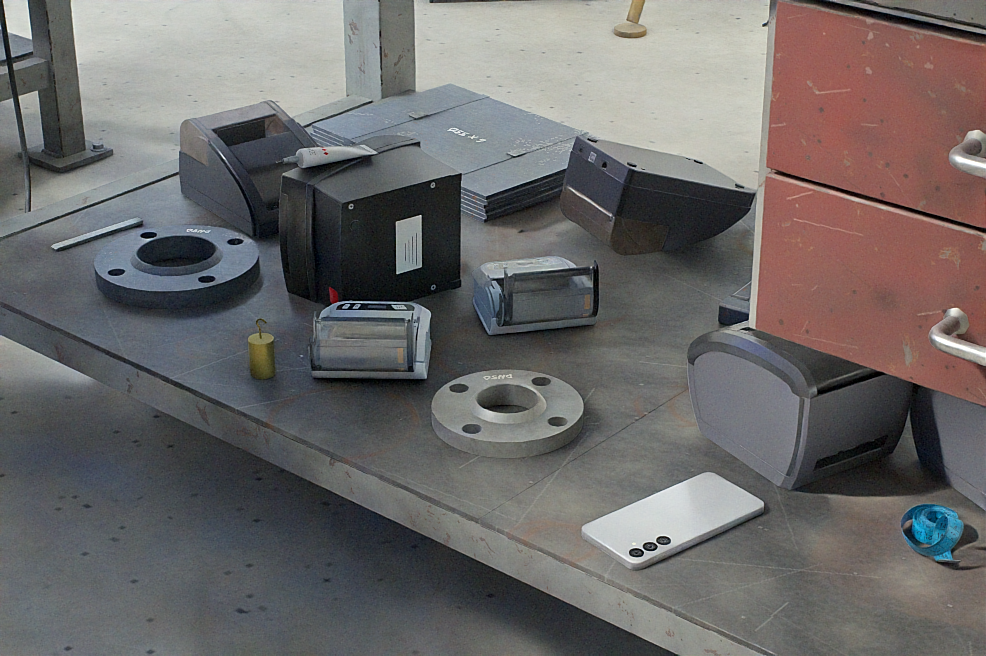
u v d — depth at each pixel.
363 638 1.902
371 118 2.577
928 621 1.585
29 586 1.985
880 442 1.814
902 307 1.329
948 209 1.278
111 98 3.364
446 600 1.962
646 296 2.156
